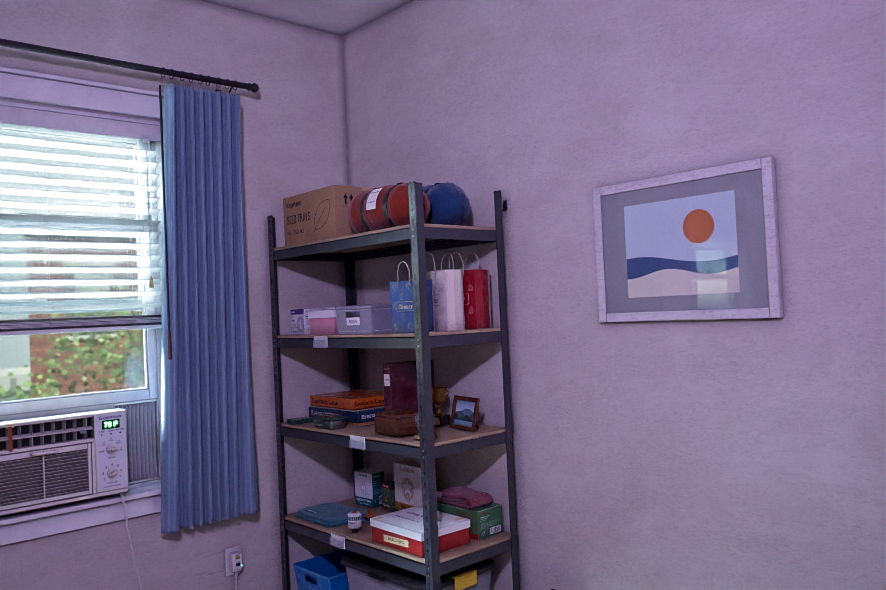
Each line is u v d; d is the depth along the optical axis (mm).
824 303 2118
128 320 3007
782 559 2215
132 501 2949
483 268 3075
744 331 2287
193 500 3056
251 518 3298
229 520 3229
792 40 2170
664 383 2486
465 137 3137
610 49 2616
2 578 2654
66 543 2798
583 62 2700
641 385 2549
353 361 3647
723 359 2337
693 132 2397
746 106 2271
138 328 3028
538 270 2866
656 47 2487
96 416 2846
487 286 2959
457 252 3183
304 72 3593
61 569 2782
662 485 2498
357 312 3120
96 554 2866
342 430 3050
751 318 2271
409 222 2798
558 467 2812
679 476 2453
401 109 3432
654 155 2499
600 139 2653
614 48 2605
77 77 2905
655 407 2512
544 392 2855
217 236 3114
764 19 2227
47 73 2834
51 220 2863
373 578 2911
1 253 2717
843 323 2083
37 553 2732
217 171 3110
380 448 2819
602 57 2641
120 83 3013
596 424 2685
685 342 2429
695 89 2389
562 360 2790
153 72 2973
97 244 2953
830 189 2102
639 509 2563
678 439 2453
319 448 3546
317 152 3620
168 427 2961
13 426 2657
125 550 2937
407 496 3209
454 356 3207
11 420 2766
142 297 3131
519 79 2919
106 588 2884
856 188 2053
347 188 3137
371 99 3590
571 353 2760
